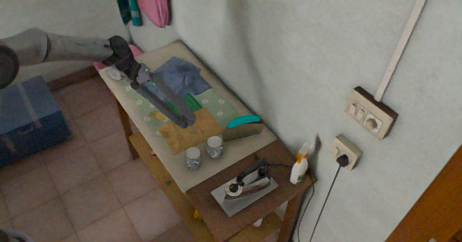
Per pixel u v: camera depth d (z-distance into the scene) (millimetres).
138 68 1302
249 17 1537
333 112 1343
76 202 2386
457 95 917
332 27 1172
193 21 2005
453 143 983
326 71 1281
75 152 2654
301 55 1357
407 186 1192
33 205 2367
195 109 1853
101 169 2559
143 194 2430
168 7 2213
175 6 2121
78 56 1098
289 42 1384
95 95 3048
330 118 1372
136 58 2129
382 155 1228
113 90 1951
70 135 2698
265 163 1480
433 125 1012
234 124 1627
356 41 1115
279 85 1562
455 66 890
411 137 1094
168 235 2243
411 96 1033
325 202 1560
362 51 1112
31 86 2653
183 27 2152
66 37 1064
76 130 2793
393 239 1070
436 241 919
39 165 2575
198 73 2031
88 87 3112
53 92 3066
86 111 2926
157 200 2401
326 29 1197
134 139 2405
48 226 2272
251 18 1528
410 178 1166
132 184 2480
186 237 2235
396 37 994
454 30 855
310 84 1385
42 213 2330
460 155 770
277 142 1736
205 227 2000
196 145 1704
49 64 2914
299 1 1248
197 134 1744
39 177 2509
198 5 1876
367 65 1118
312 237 1907
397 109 1094
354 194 1448
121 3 2675
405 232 1012
